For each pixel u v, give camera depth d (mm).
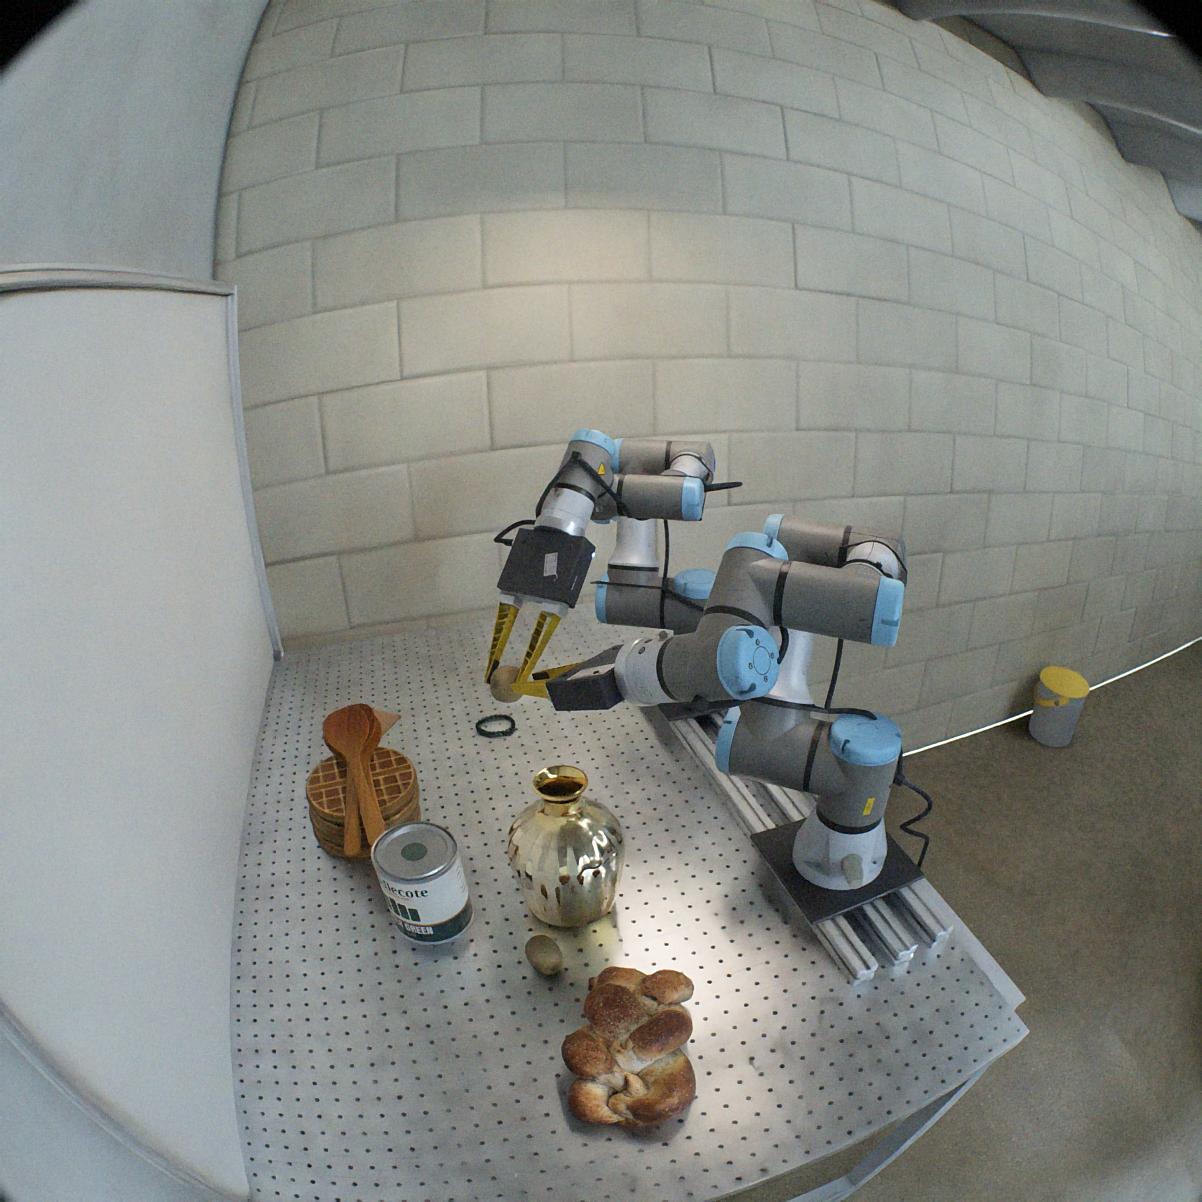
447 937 803
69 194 416
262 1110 524
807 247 1601
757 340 1694
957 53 1272
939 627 2281
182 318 846
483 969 770
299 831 986
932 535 2104
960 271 1719
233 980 702
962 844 2030
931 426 1933
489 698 1336
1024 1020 1327
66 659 474
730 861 931
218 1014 611
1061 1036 1219
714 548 1923
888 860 852
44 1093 232
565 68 1226
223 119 979
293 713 1292
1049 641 2519
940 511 2074
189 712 840
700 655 616
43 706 412
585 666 758
